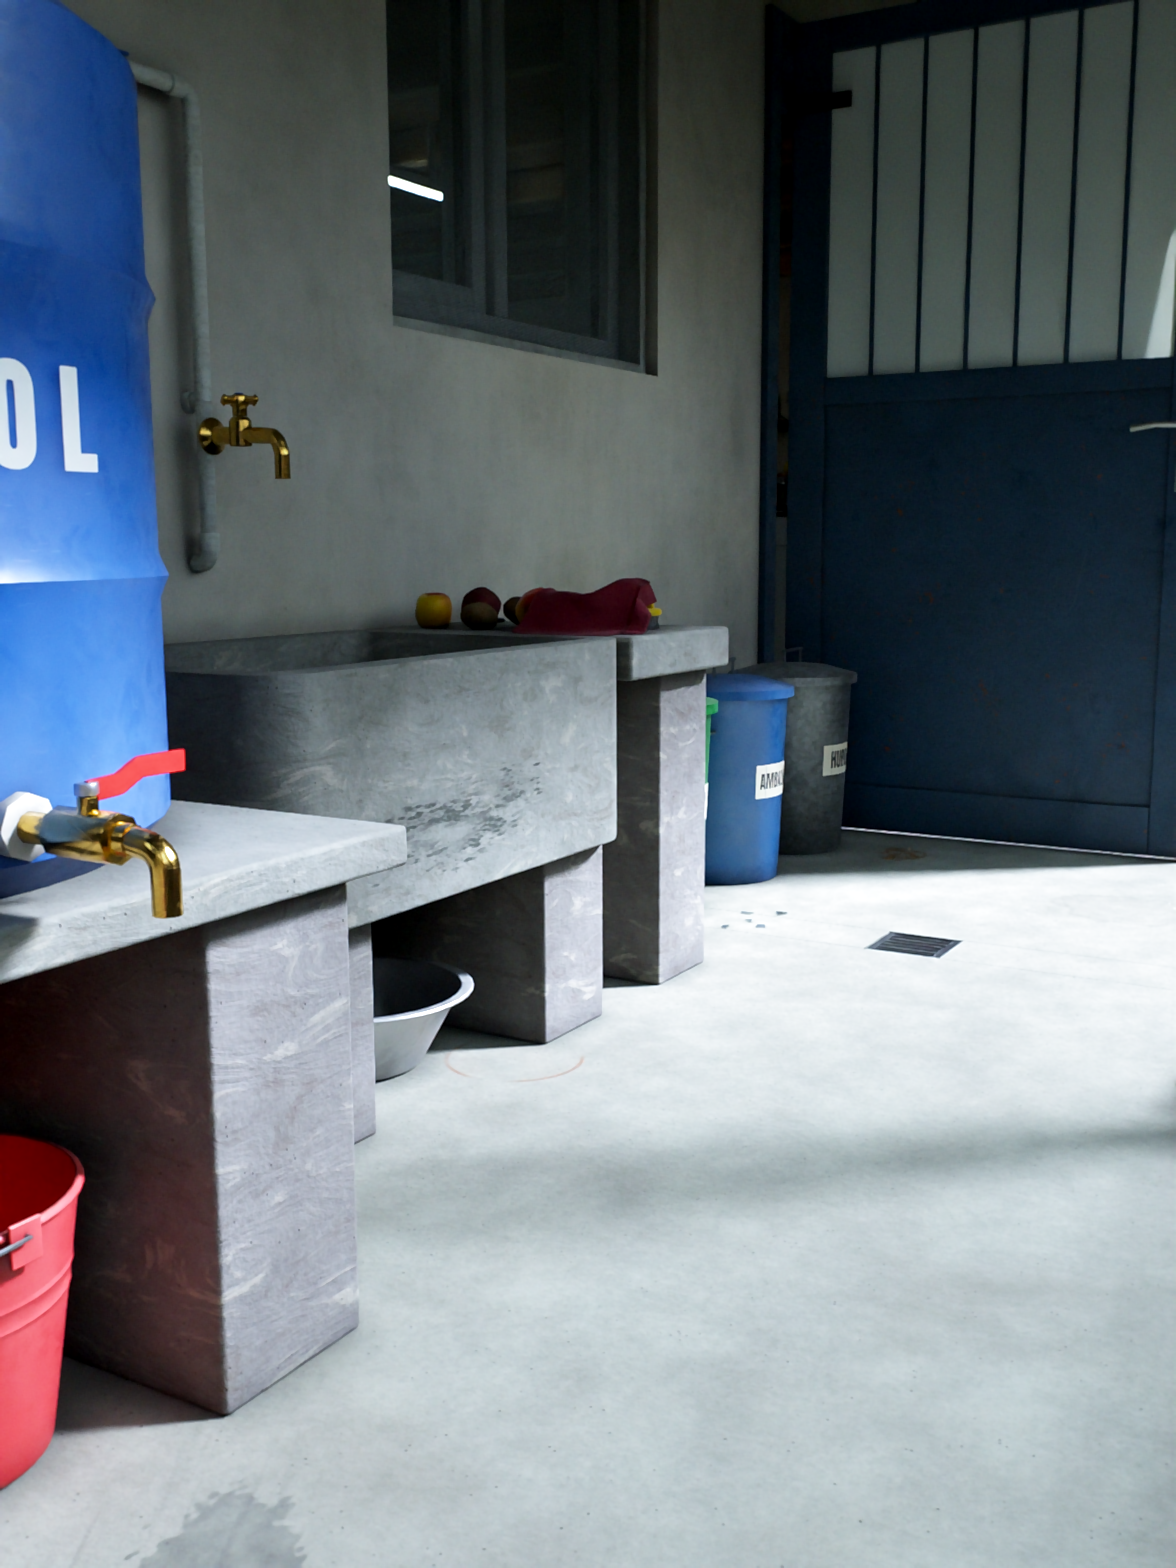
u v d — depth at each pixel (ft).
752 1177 6.168
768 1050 7.713
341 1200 4.862
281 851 4.436
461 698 6.708
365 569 8.898
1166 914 10.485
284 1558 3.861
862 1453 4.294
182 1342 4.527
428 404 9.293
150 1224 4.528
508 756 7.064
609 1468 4.230
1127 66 11.643
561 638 8.018
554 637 8.040
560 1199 5.970
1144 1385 4.633
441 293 9.516
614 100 11.109
